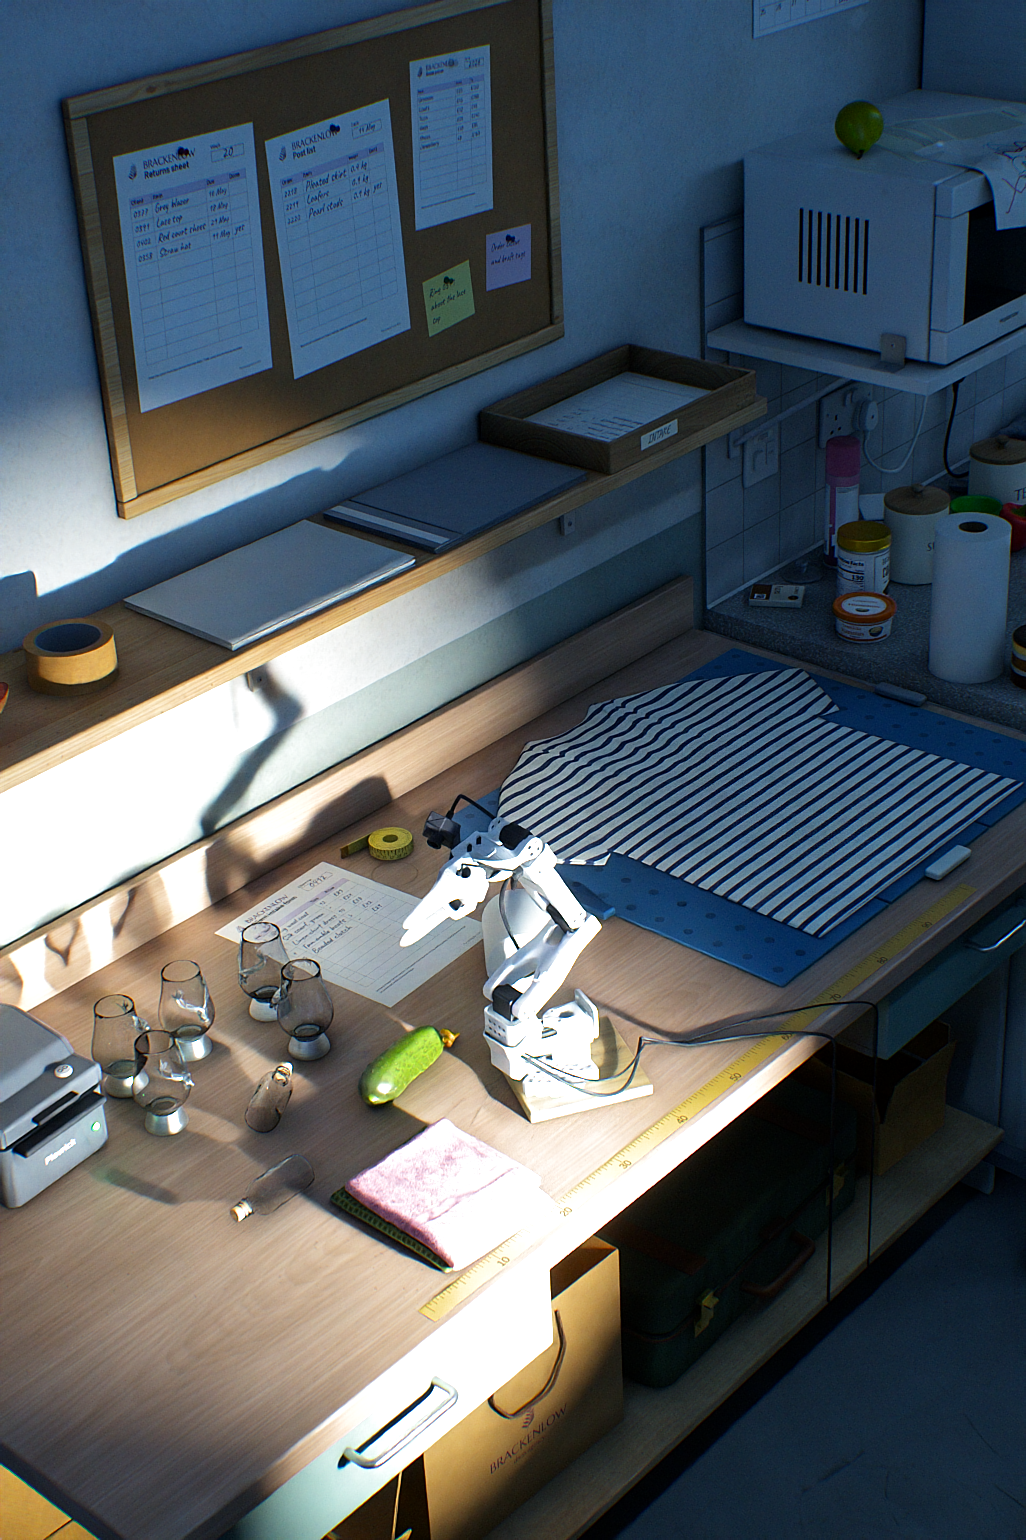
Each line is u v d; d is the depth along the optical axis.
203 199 2.663
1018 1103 3.706
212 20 2.611
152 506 2.736
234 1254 2.410
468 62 2.923
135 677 2.574
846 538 3.605
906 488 3.752
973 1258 3.668
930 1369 3.459
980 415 4.189
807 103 3.519
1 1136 2.430
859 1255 3.366
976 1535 3.178
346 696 3.123
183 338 2.702
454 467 3.052
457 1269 2.363
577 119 3.131
